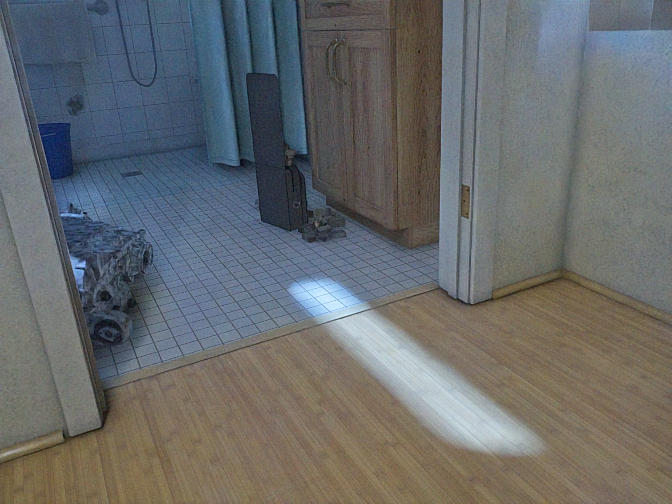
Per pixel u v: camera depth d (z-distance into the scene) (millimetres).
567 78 1456
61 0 3091
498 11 1274
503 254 1545
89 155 3392
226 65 2626
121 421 1155
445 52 1394
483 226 1457
